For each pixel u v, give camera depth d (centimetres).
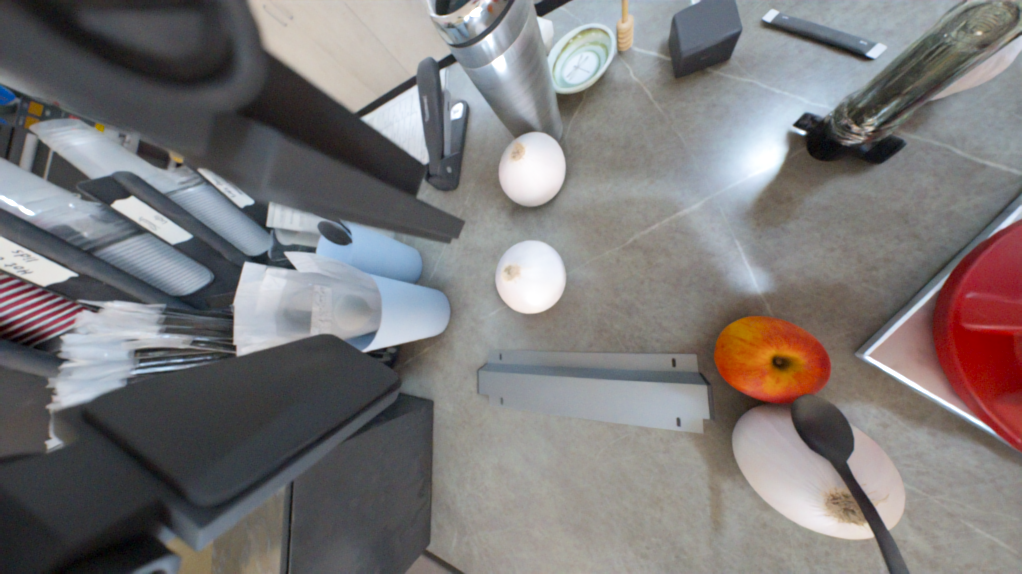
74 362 27.3
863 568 16.5
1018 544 13.8
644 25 26.8
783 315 19.8
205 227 36.9
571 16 31.0
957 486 15.1
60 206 32.0
